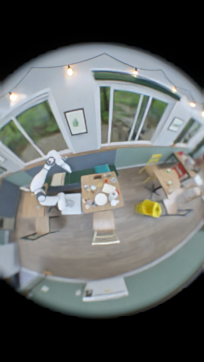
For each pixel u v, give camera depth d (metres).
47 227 1.103
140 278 0.629
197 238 0.692
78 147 1.264
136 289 0.423
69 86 0.419
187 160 1.271
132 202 1.728
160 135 1.161
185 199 1.565
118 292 0.424
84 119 0.815
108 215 1.221
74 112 0.702
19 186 1.916
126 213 1.605
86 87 0.466
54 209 1.703
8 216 1.221
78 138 1.093
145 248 1.135
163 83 0.325
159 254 0.984
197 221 1.108
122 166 2.162
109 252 1.182
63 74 0.286
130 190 1.895
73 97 0.541
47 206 1.741
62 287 0.548
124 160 1.893
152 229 1.338
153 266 0.793
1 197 1.144
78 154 1.389
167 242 1.093
